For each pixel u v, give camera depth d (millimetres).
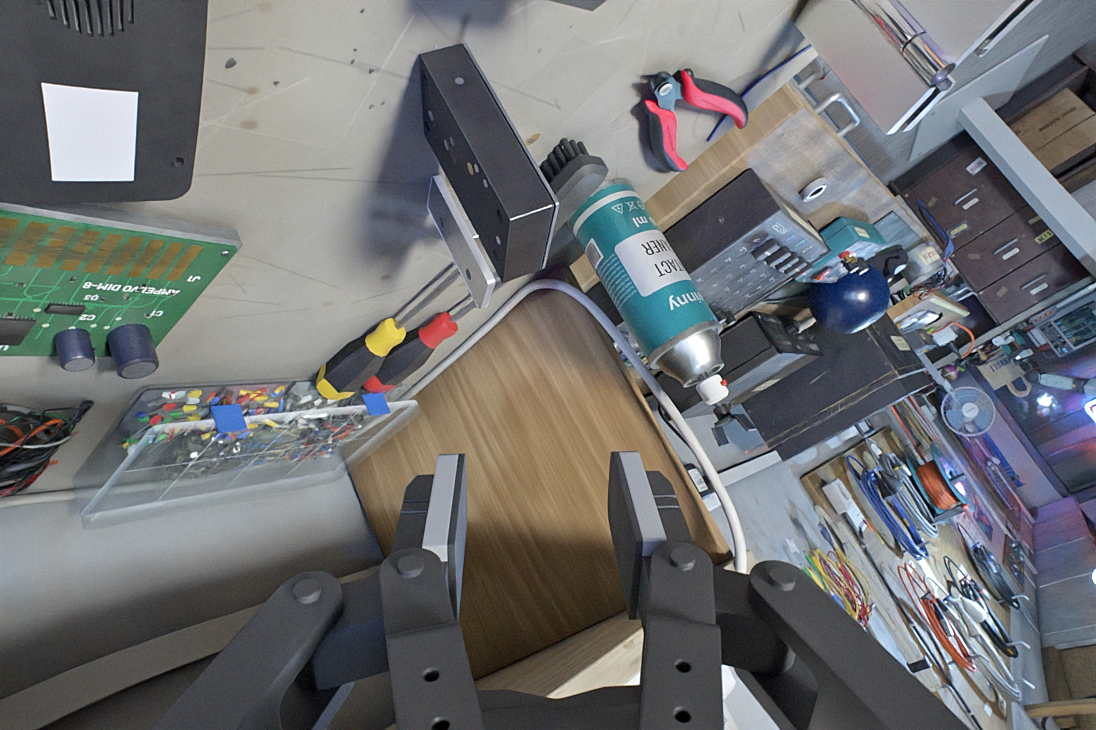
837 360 1355
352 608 129
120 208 320
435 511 150
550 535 609
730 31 422
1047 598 3021
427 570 132
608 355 575
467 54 328
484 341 654
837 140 655
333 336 530
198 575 598
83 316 349
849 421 1351
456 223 399
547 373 611
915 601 1839
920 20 373
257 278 420
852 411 1348
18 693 468
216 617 588
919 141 3210
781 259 692
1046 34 2817
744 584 138
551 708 107
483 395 655
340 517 737
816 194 733
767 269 751
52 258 306
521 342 629
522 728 103
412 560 133
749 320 1097
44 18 205
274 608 122
